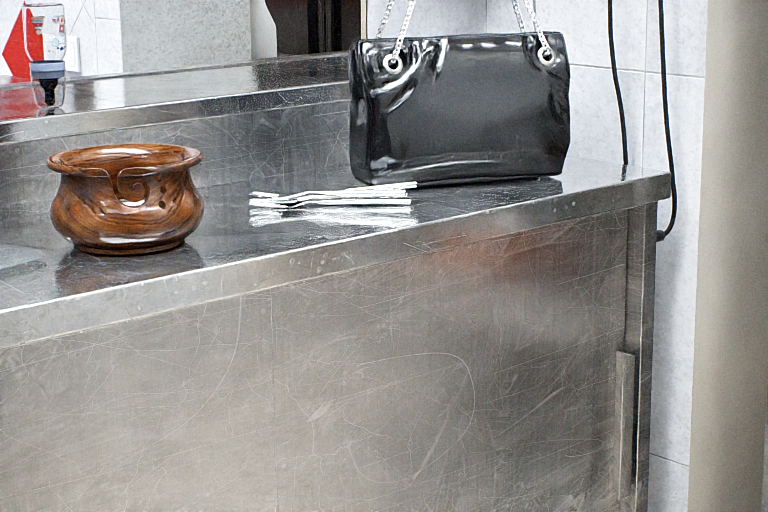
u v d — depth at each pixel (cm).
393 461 188.4
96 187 160.6
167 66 336.8
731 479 232.4
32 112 186.8
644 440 219.2
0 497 148.1
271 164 209.1
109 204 160.2
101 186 160.5
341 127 216.6
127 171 159.2
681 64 212.7
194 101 198.2
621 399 213.2
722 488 231.1
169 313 158.2
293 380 174.7
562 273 204.6
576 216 196.8
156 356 158.0
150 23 331.8
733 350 226.6
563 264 204.4
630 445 216.3
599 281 210.3
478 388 196.9
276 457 175.0
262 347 167.7
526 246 198.6
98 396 153.9
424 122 194.3
